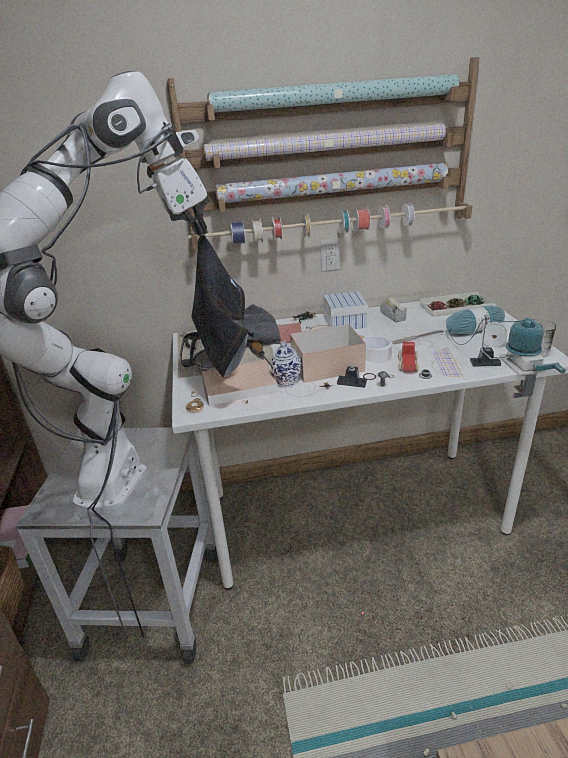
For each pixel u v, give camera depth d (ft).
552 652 5.190
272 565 6.313
